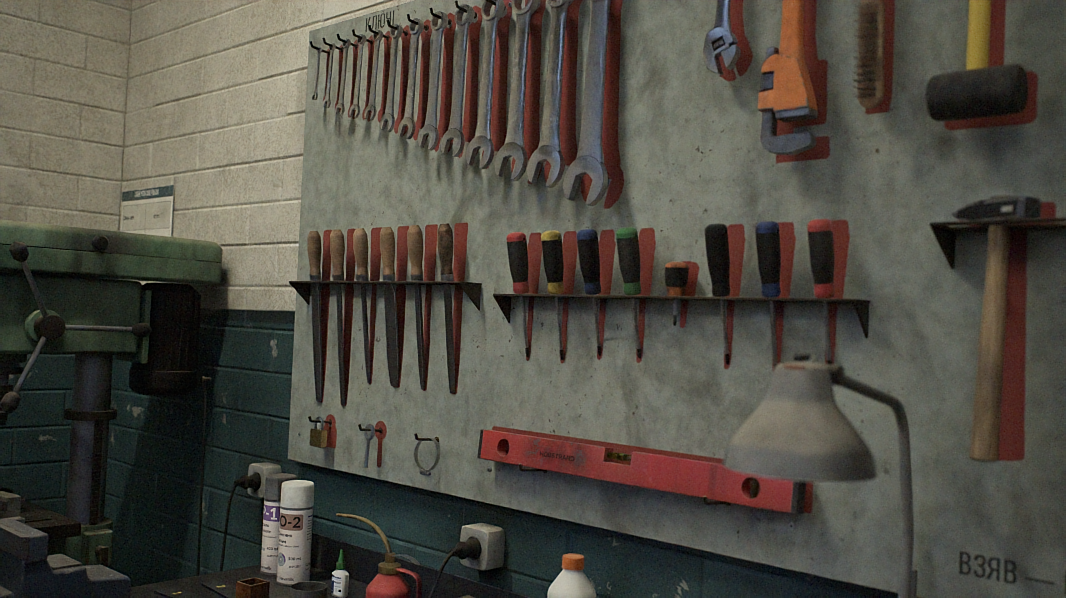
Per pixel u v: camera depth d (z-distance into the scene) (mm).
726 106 1421
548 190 1647
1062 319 1109
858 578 1253
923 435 1207
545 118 1604
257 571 2014
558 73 1595
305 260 2112
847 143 1293
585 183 1593
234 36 2422
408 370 1866
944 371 1194
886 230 1252
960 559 1170
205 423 2362
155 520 2569
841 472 905
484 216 1748
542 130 1606
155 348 2275
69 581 1510
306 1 2219
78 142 2708
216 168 2455
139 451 2646
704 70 1450
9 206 2578
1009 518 1136
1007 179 1156
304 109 2202
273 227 2263
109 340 2168
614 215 1550
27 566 1464
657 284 1487
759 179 1379
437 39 1811
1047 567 1107
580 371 1580
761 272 1316
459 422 1764
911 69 1241
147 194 2678
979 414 1099
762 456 923
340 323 1976
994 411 1090
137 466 2653
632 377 1510
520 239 1614
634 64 1538
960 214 1152
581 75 1611
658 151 1499
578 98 1613
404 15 1928
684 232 1459
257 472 2175
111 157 2778
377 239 1948
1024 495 1126
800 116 1292
